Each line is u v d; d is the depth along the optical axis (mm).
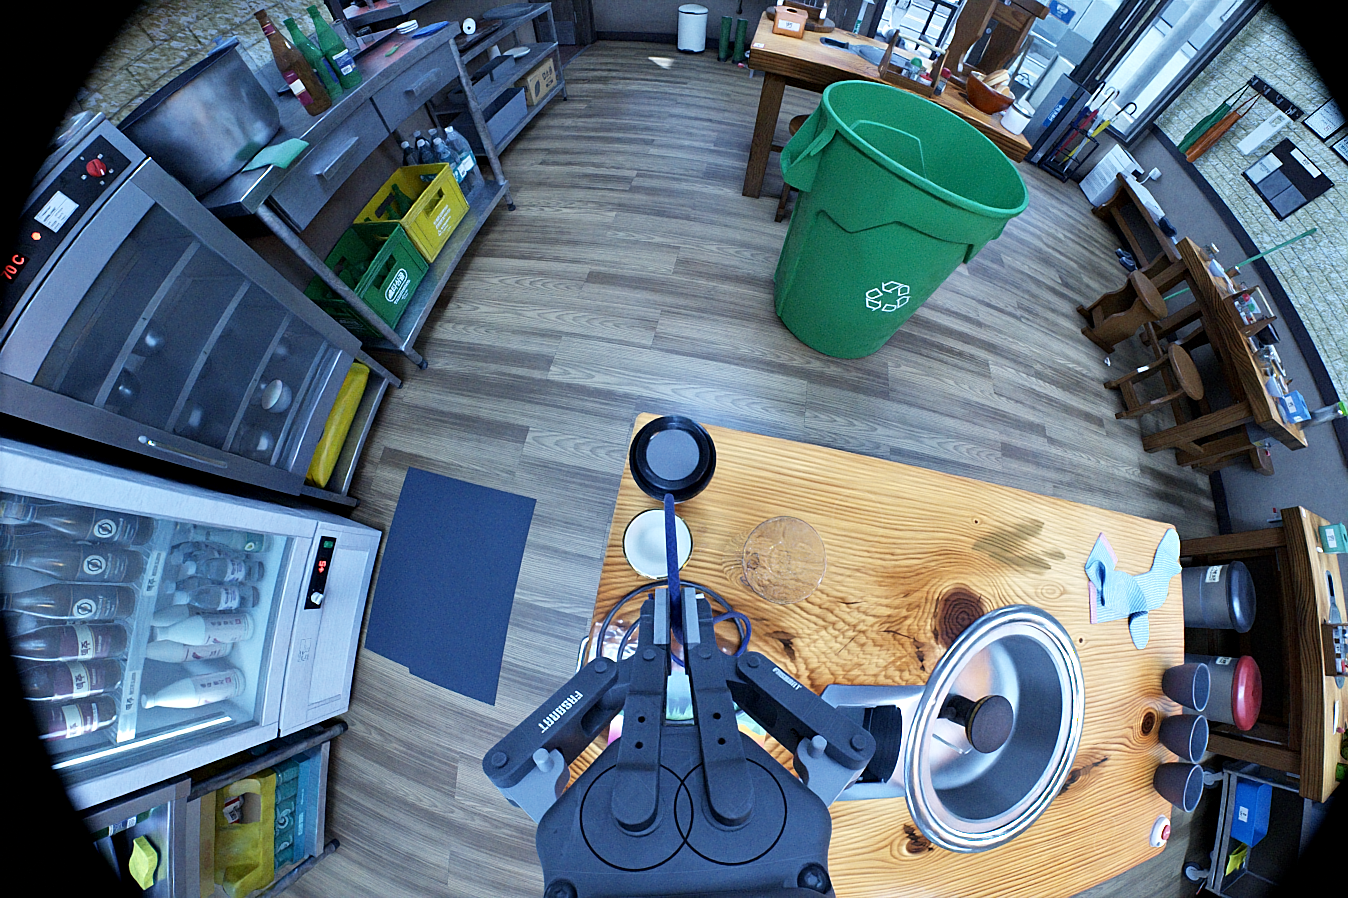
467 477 1112
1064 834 302
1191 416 1591
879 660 387
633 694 108
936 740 455
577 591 1042
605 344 1296
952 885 286
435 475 1101
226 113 339
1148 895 644
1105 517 471
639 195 1565
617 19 2147
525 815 804
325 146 542
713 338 1336
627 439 1196
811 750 95
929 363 1398
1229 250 1239
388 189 1050
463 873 702
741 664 126
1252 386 809
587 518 1110
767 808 77
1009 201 735
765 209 1595
